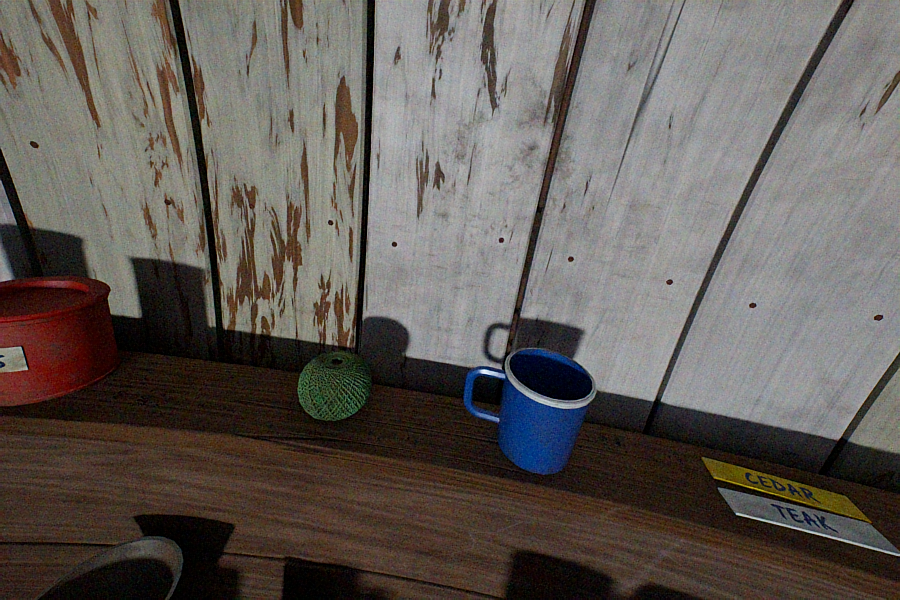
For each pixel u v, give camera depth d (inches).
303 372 13.02
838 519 13.09
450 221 15.43
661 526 12.04
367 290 16.85
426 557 14.10
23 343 12.32
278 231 16.21
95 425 12.46
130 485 13.83
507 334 17.07
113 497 14.04
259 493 13.65
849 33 12.57
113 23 14.11
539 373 14.01
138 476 13.67
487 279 16.18
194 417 12.87
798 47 12.73
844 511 13.43
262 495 13.67
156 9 13.83
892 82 12.93
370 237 15.96
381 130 14.43
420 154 14.61
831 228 14.45
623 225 14.93
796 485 13.98
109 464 13.55
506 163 14.46
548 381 14.02
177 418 12.79
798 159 13.75
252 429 12.63
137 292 17.78
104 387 13.75
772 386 16.79
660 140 13.81
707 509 12.46
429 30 13.21
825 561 11.87
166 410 13.04
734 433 17.75
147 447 13.22
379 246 16.07
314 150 14.91
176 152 15.42
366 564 14.45
